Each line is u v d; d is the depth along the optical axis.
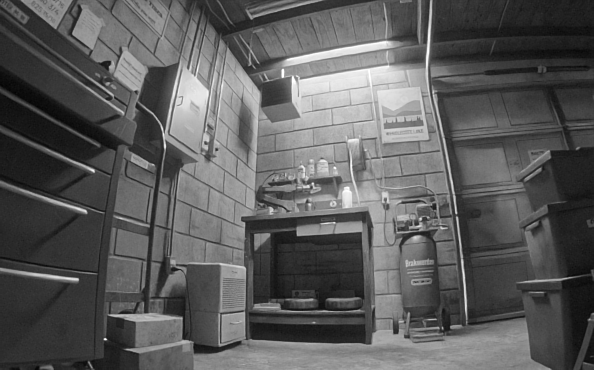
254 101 3.231
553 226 0.868
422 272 1.966
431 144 2.659
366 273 1.899
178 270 1.769
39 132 0.566
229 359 1.409
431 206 2.256
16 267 0.480
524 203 2.234
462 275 2.156
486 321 2.038
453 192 2.457
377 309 2.373
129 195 1.454
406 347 1.581
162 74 1.772
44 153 0.579
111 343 0.838
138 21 1.545
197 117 1.929
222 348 1.669
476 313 2.108
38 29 0.541
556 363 0.748
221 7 2.392
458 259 2.202
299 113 2.964
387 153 2.758
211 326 1.595
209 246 2.143
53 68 0.510
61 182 0.622
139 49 1.563
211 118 2.296
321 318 1.905
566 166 0.892
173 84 1.719
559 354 0.737
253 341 1.946
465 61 2.805
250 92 3.145
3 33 0.385
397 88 2.929
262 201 2.388
